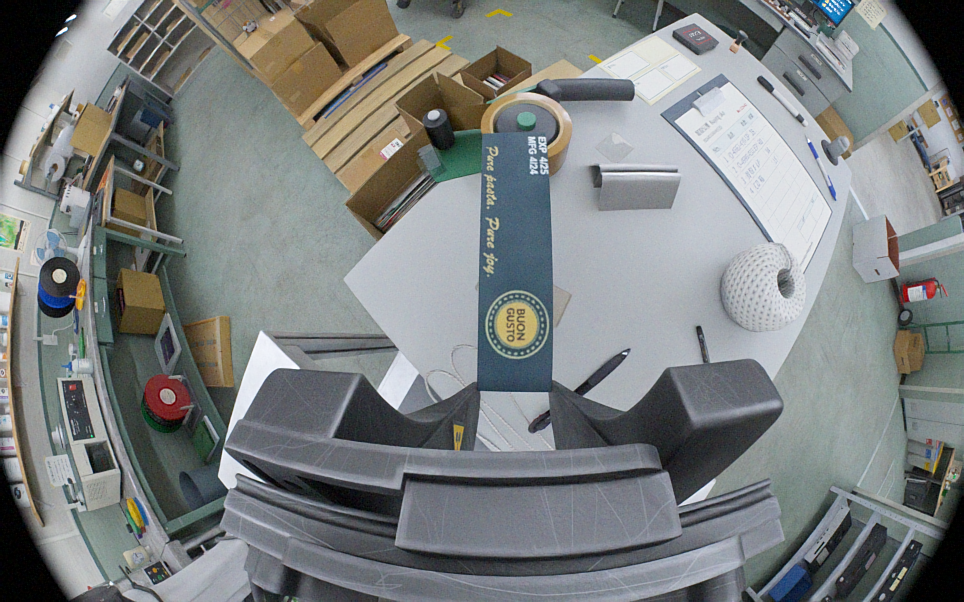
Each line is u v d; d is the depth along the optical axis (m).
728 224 0.310
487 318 0.140
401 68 1.244
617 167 0.289
